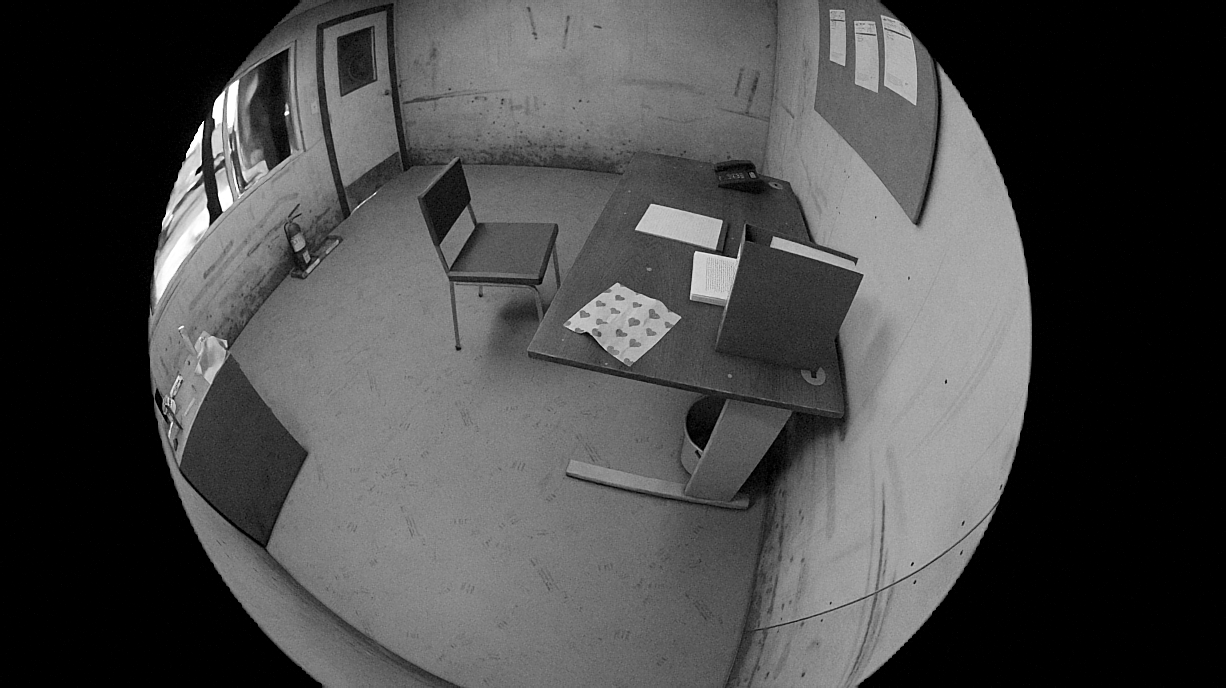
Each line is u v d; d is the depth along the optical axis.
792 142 1.895
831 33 0.885
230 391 0.989
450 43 2.728
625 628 1.079
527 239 1.791
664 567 1.246
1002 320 0.282
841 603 0.542
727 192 1.613
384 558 1.209
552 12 2.396
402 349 1.976
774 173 2.421
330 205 2.838
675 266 1.222
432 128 3.460
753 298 0.843
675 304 1.102
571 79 2.852
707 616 1.088
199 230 4.133
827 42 0.967
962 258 0.422
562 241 2.628
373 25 2.264
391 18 2.408
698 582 1.192
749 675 0.742
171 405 0.709
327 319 2.146
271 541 1.113
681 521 1.374
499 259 1.687
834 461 0.905
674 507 1.417
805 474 1.094
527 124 3.254
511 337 2.034
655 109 2.877
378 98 2.905
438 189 1.499
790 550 0.980
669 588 1.185
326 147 2.529
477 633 1.041
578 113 3.074
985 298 0.342
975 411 0.340
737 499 1.383
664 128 2.978
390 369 1.881
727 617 1.074
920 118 0.464
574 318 1.062
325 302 2.262
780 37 1.944
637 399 1.775
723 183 1.624
